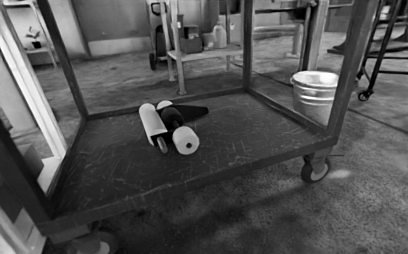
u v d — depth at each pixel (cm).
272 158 60.3
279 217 67.0
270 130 77.5
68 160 65.4
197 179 53.6
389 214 65.6
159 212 71.5
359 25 51.8
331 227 62.9
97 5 362.9
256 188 78.5
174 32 155.2
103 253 56.0
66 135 124.7
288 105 143.8
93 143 76.9
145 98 173.7
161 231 65.2
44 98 70.9
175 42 158.5
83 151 72.5
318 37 180.0
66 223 45.7
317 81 125.2
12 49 60.6
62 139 78.5
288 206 70.5
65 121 142.6
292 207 70.1
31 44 341.7
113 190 55.1
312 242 59.3
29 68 65.8
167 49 202.4
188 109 87.8
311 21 176.1
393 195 71.9
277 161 61.6
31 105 68.2
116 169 62.7
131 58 353.4
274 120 84.3
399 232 60.3
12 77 118.4
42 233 44.7
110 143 76.2
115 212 49.0
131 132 82.6
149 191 50.3
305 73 124.9
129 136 79.9
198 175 54.2
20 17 323.3
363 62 171.4
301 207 69.9
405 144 97.0
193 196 76.9
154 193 50.6
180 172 59.8
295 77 121.7
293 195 74.6
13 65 62.2
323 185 77.9
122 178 59.0
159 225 67.1
